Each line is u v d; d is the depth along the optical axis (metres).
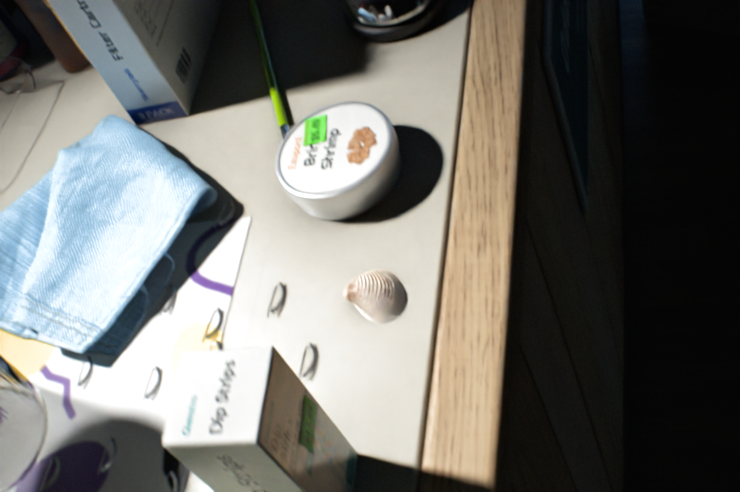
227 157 0.734
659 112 1.800
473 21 0.735
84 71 0.867
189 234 0.698
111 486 0.593
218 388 0.459
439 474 0.529
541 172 0.863
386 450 0.549
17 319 0.669
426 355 0.577
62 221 0.701
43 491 0.608
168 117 0.780
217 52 0.815
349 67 0.748
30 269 0.694
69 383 0.654
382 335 0.595
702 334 1.513
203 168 0.736
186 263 0.683
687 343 1.513
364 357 0.590
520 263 0.614
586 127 1.140
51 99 0.859
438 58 0.722
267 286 0.647
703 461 1.395
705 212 1.641
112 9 0.691
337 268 0.637
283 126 0.722
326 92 0.740
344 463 0.531
